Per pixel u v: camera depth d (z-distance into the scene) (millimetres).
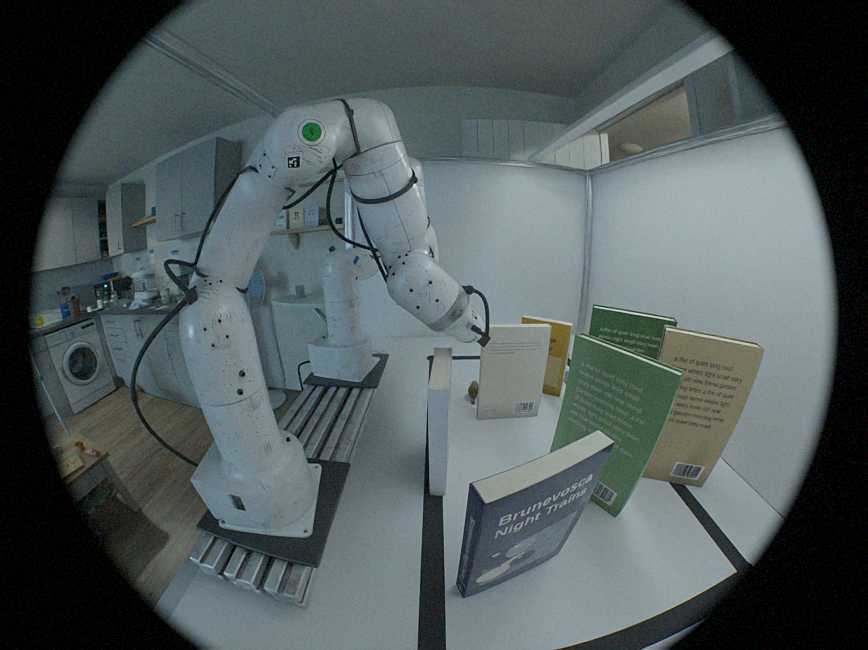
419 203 328
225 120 1559
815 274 166
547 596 202
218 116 1453
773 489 192
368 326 1032
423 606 204
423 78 1491
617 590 184
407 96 1641
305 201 1885
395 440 502
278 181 259
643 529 254
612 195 742
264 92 1339
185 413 1758
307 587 201
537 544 215
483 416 559
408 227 324
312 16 739
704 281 416
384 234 325
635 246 662
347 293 608
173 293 2125
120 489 730
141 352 176
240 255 305
